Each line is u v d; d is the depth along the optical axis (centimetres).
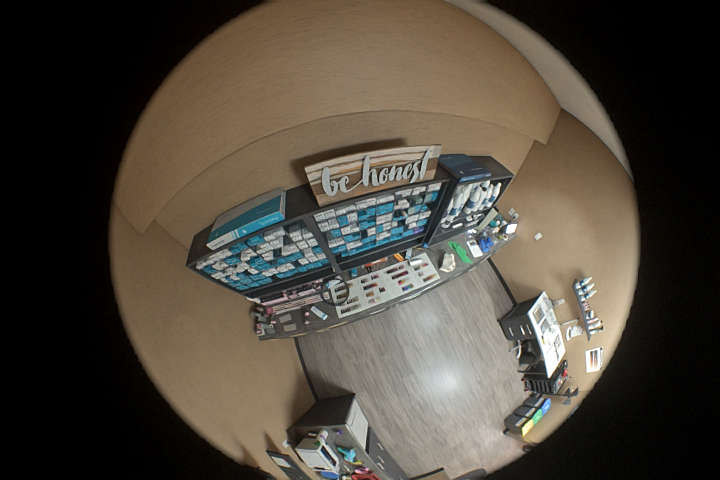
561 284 103.5
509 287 208.1
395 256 160.8
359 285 146.8
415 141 77.0
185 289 49.4
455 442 65.8
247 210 59.9
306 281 119.1
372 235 101.8
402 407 127.9
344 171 55.0
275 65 18.3
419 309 213.9
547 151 86.7
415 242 139.1
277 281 101.5
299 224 80.7
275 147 53.0
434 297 223.1
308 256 92.1
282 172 64.5
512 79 29.5
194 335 41.0
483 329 185.1
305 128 52.3
